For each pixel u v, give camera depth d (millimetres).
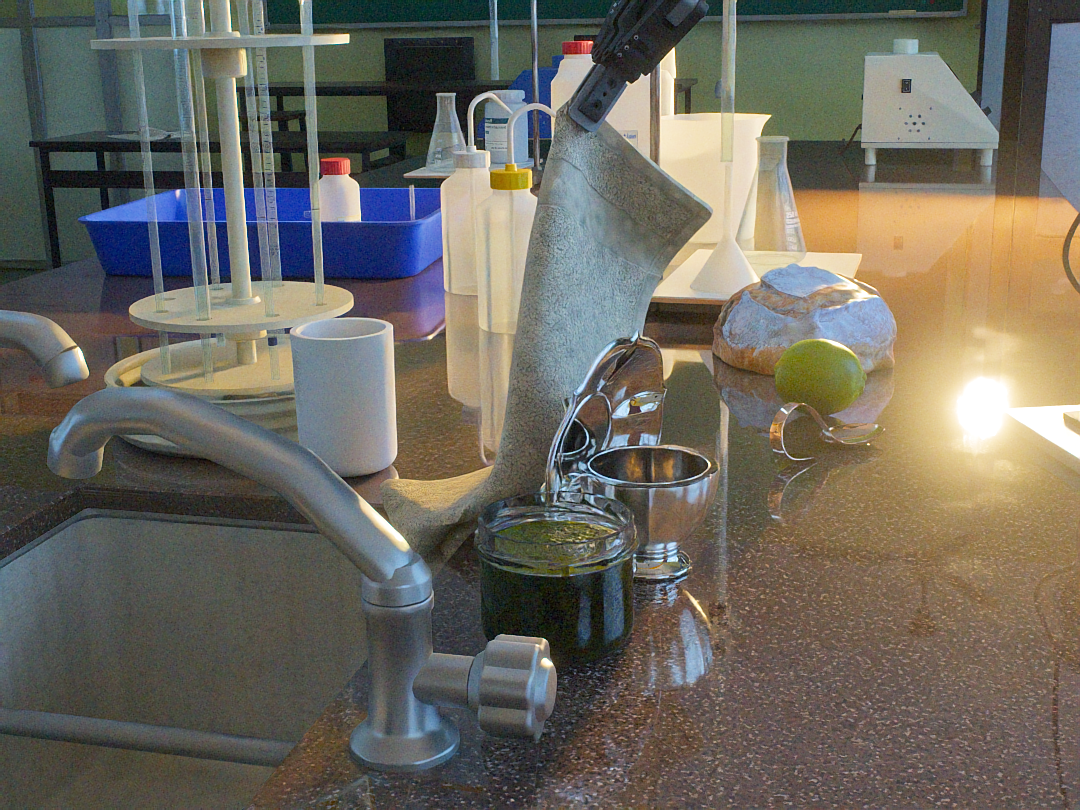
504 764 613
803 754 617
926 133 2837
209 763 1030
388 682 609
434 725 621
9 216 7069
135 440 1058
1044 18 3486
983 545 850
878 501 929
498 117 2757
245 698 1016
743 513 912
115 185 5729
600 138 884
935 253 1848
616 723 647
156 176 5670
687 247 1934
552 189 871
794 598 779
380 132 5802
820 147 3268
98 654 1028
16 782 940
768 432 1085
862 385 1110
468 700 603
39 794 967
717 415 1133
